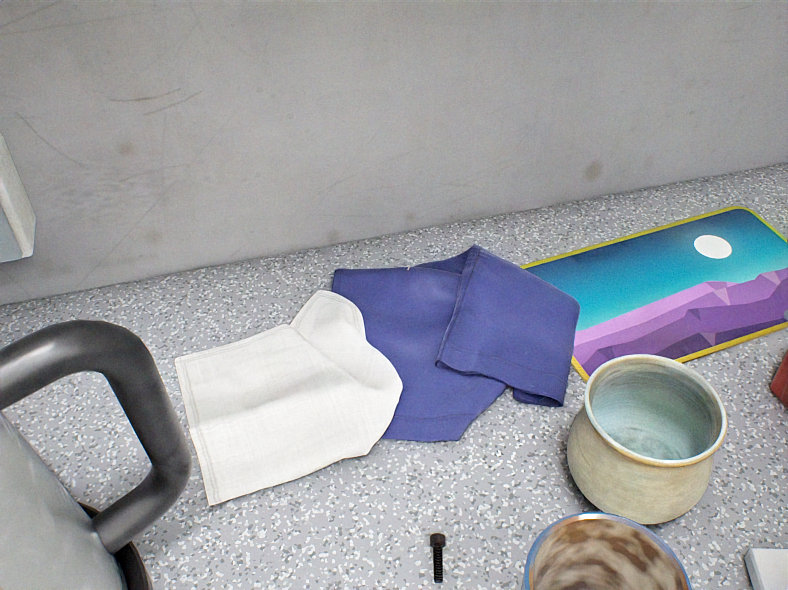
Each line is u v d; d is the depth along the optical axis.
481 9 0.596
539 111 0.676
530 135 0.691
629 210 0.742
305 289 0.665
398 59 0.606
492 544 0.496
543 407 0.574
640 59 0.668
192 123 0.595
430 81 0.626
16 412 0.573
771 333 0.625
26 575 0.345
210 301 0.655
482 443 0.551
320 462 0.528
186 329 0.632
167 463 0.425
